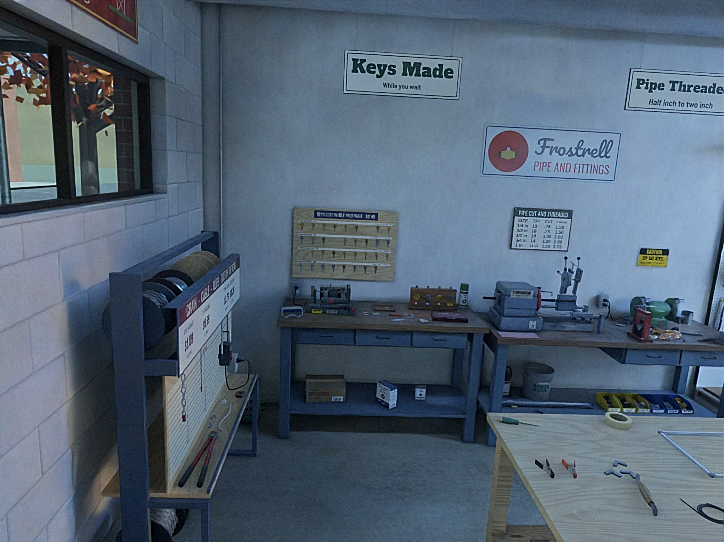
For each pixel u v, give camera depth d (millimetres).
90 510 2215
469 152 3886
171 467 2122
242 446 3548
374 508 2971
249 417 3834
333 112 3779
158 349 2998
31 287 1719
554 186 3970
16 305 1641
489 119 3844
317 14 3640
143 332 1956
